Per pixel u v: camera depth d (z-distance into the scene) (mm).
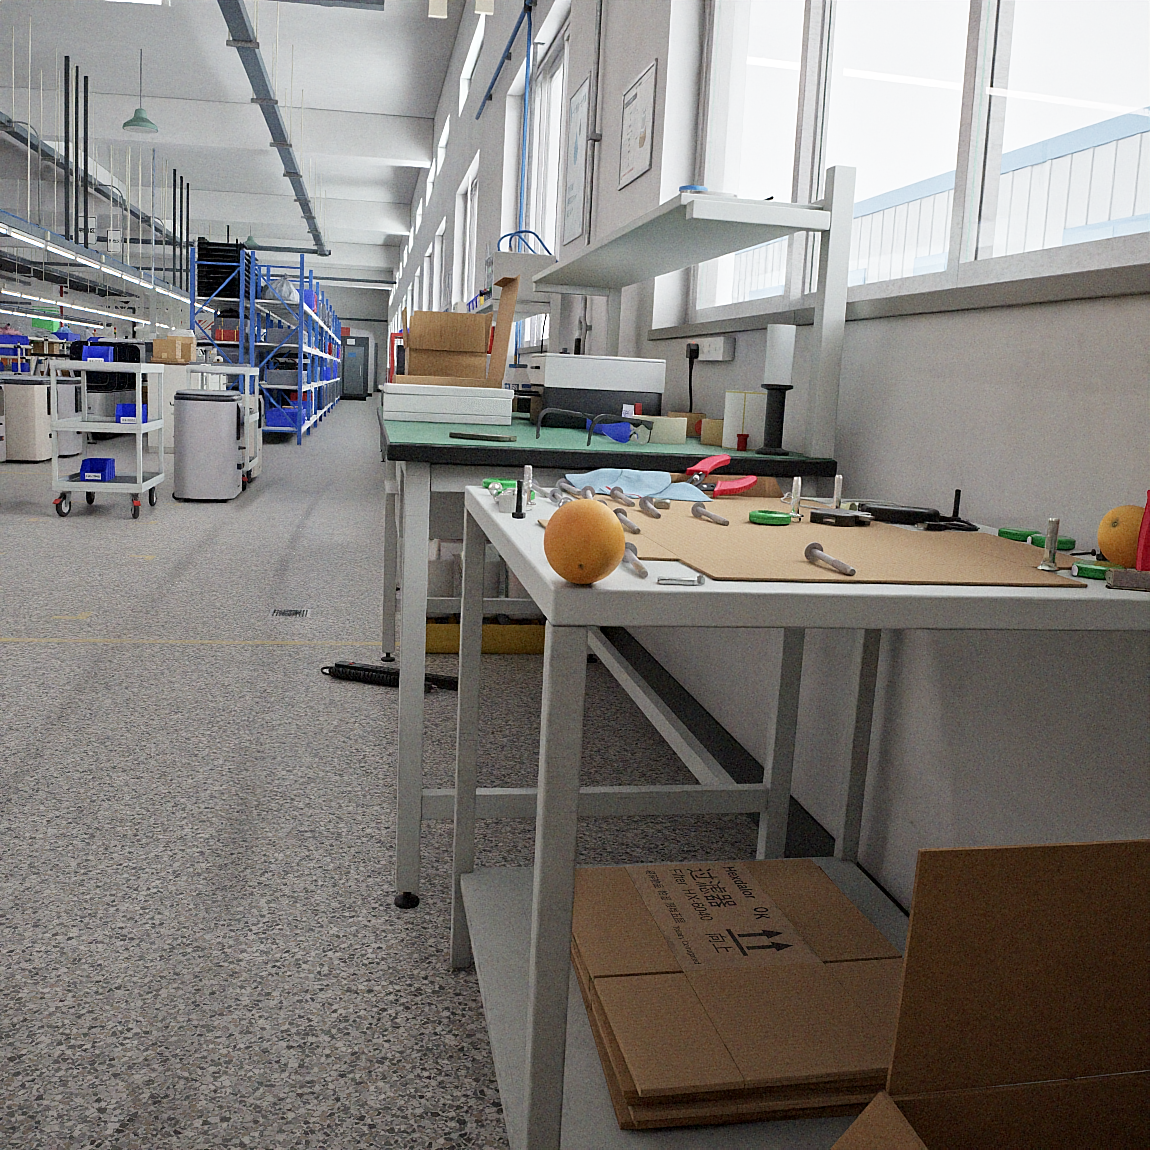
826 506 1579
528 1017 951
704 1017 1244
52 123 14722
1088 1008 851
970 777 1556
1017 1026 841
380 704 3116
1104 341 1282
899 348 1790
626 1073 1150
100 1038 1499
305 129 15323
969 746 1561
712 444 2158
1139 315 1222
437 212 14254
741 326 2508
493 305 4604
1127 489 1240
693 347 2772
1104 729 1271
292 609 4270
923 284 2005
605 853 2206
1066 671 1345
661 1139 1123
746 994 1296
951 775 1607
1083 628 958
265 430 13136
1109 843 829
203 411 7235
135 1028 1529
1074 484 1336
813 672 2113
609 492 1566
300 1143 1318
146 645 3615
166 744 2691
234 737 2771
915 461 1733
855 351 1953
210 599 4373
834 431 1896
